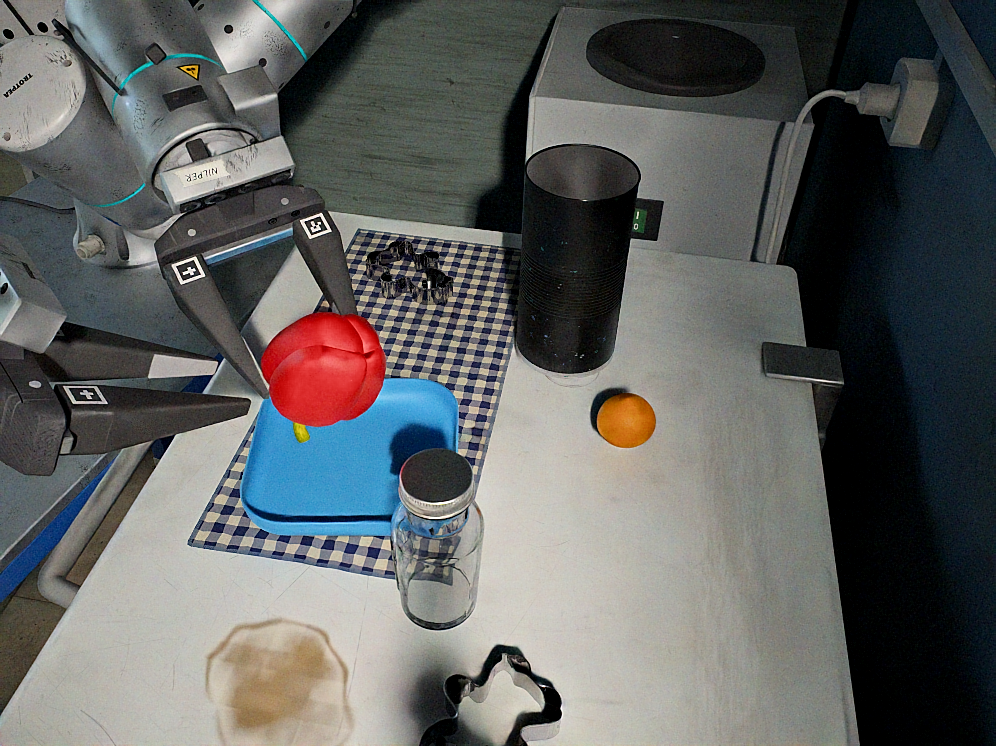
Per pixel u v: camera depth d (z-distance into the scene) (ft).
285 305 3.157
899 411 3.025
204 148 2.089
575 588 2.301
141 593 2.254
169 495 2.495
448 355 2.973
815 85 4.712
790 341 3.083
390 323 3.092
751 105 3.555
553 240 2.583
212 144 2.243
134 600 2.238
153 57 2.228
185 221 2.178
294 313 3.124
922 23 3.353
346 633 2.184
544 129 3.641
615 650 2.170
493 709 2.048
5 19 3.041
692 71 4.055
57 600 2.317
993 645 2.144
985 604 2.214
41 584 2.338
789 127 3.460
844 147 4.303
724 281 3.340
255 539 2.386
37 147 2.321
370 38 4.967
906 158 3.324
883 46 3.852
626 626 2.221
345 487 2.521
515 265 3.375
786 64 3.873
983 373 2.406
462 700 2.051
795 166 3.557
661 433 2.731
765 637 2.208
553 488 2.553
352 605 2.244
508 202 5.485
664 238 3.869
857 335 3.648
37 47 2.347
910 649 2.649
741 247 3.833
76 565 5.693
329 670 2.109
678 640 2.195
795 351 3.012
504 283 3.287
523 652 2.159
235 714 2.018
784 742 2.008
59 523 2.967
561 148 2.714
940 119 2.971
